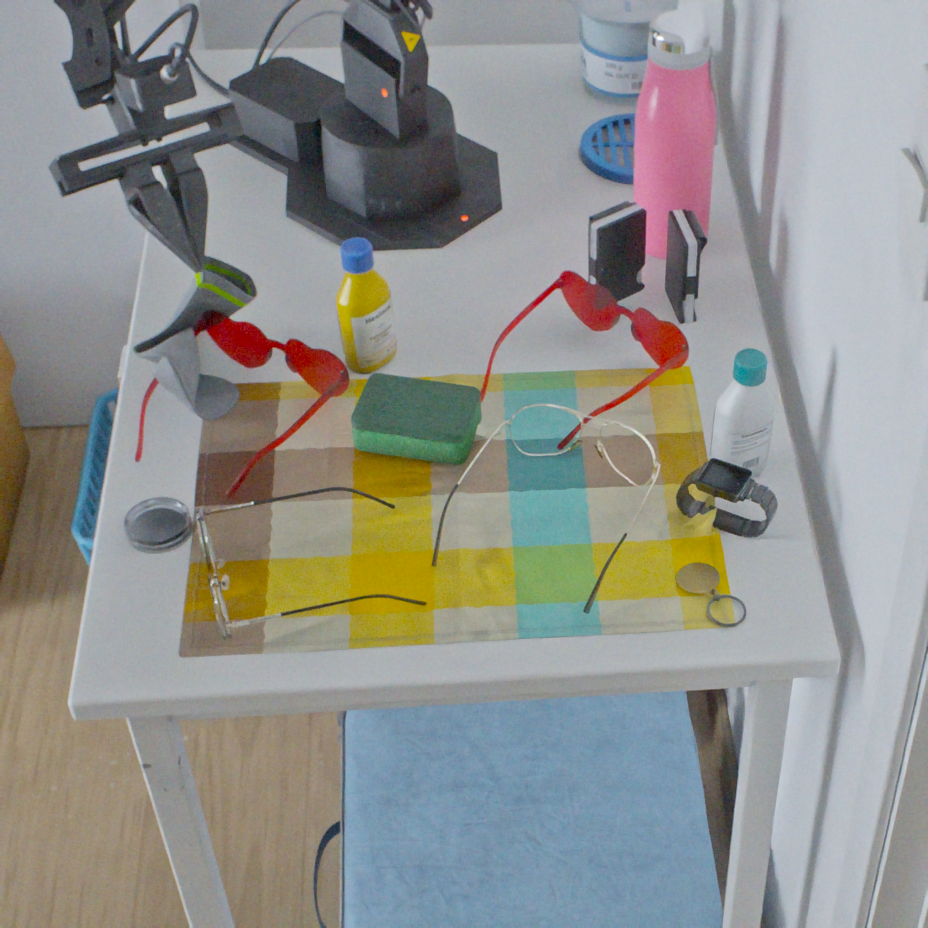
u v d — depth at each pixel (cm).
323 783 208.9
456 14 245.8
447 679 124.3
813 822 154.4
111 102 134.1
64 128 224.1
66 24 216.3
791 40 144.7
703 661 126.5
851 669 134.0
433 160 158.6
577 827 177.5
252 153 167.8
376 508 135.7
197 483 136.7
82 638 125.3
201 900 146.5
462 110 175.8
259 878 199.3
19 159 225.8
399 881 172.2
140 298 152.5
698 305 155.5
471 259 158.7
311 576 130.4
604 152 169.6
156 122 133.2
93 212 231.3
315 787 208.5
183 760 134.7
